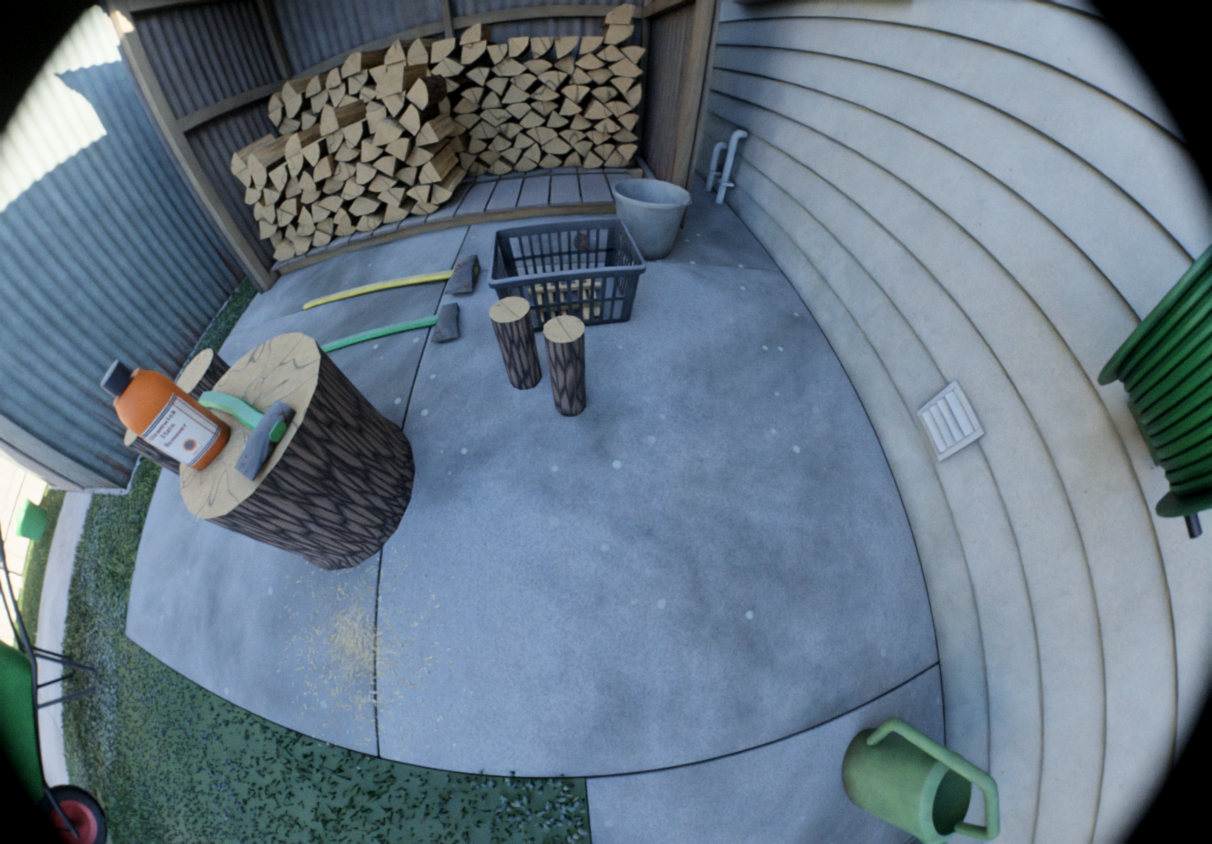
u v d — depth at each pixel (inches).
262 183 32.84
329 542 21.20
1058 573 9.24
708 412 32.94
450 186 47.98
